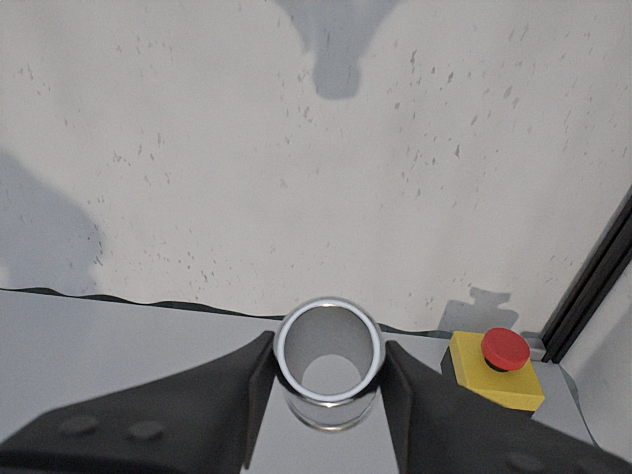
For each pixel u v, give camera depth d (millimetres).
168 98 369
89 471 56
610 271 423
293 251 459
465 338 443
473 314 493
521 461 60
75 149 400
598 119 358
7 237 462
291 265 470
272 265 466
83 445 58
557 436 70
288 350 115
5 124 383
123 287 495
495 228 428
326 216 433
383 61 340
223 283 486
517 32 323
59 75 360
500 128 369
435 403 82
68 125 386
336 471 383
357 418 137
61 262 473
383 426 420
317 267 474
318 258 466
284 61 344
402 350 119
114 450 57
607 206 408
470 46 331
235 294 494
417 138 380
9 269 485
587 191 399
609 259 409
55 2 325
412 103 360
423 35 329
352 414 121
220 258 464
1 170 418
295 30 332
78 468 56
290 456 389
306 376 453
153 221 445
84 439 59
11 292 497
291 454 391
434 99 360
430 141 381
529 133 370
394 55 336
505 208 414
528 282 464
